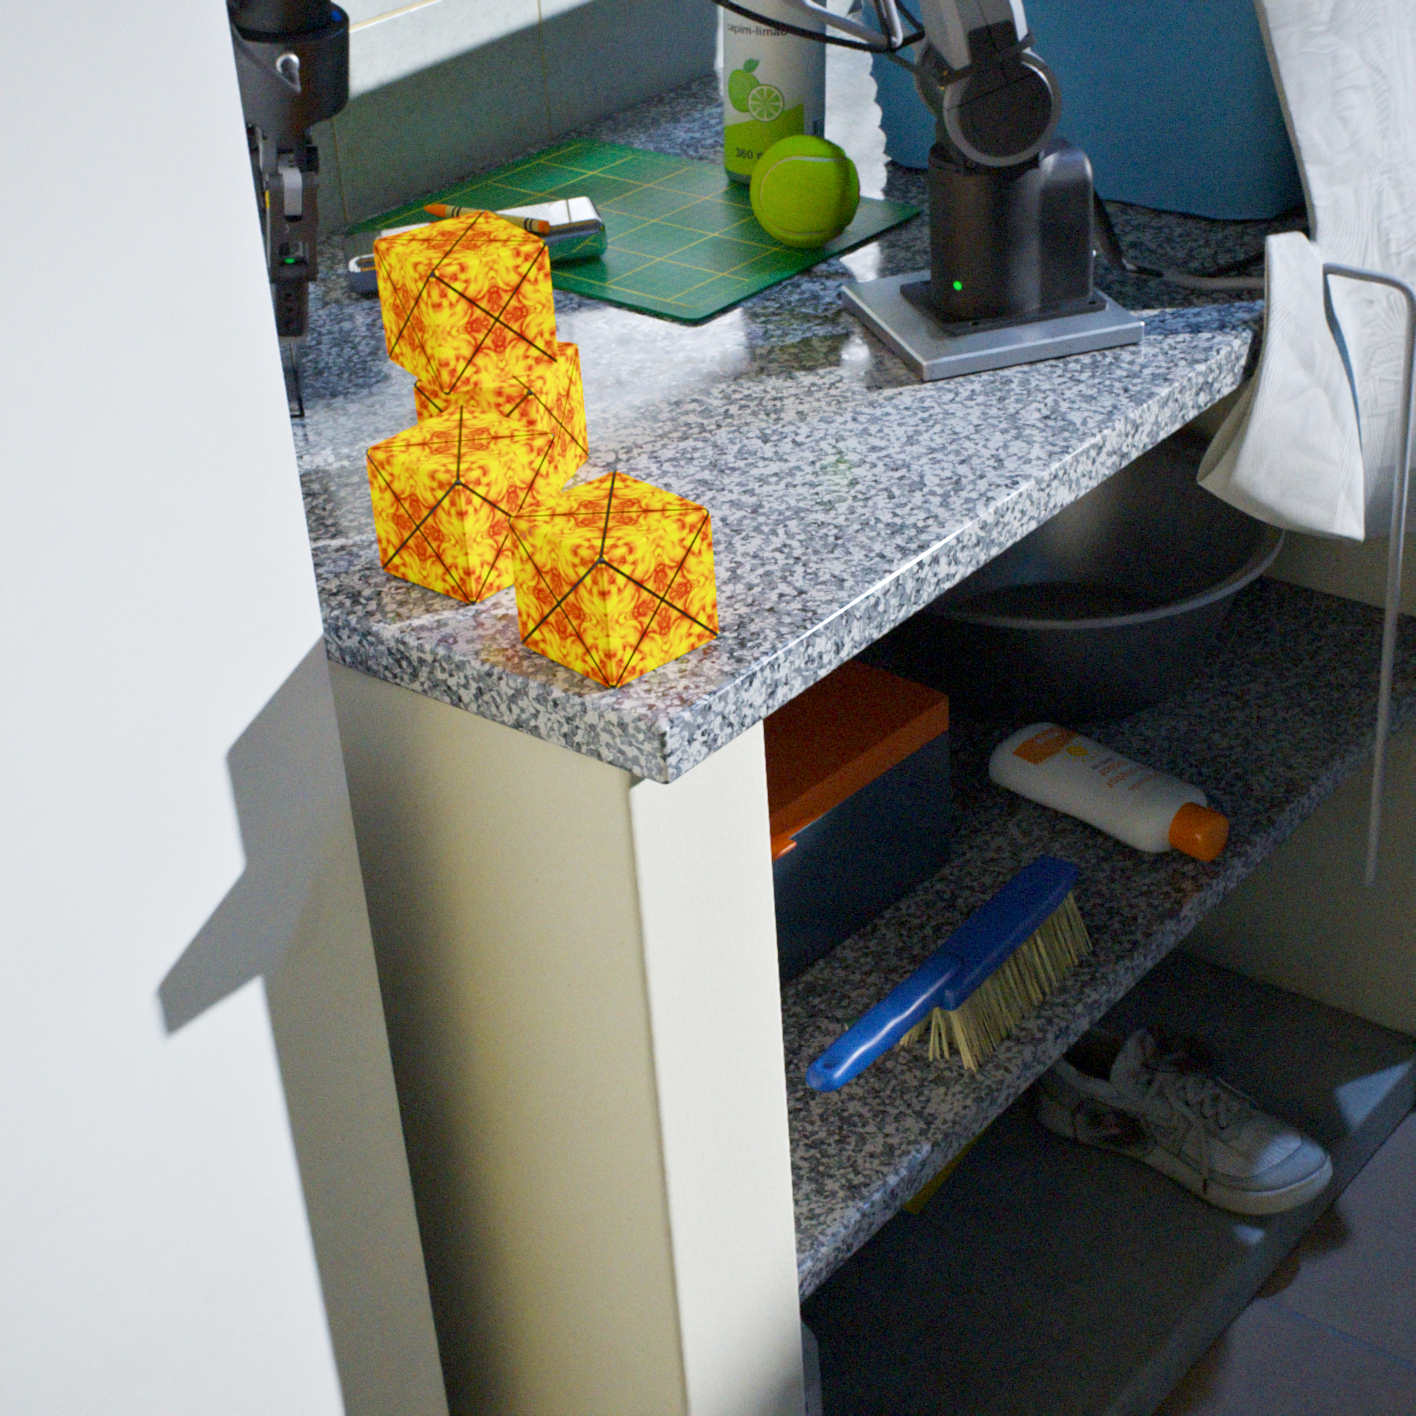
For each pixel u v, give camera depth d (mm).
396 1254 1274
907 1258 1978
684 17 1879
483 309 1233
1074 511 2061
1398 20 1491
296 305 1344
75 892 1041
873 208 1615
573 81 1804
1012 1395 1846
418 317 1238
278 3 1271
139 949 1078
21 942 1025
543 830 1179
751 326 1463
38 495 971
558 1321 1358
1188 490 2006
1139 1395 1864
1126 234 1555
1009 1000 1574
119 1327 1130
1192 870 1712
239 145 1001
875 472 1283
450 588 1190
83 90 936
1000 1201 2028
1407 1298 1988
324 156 1639
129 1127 1102
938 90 1362
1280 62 1421
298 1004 1166
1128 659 1834
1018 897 1593
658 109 1837
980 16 1318
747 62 1622
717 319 1476
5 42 904
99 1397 1132
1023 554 2071
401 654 1170
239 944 1125
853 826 1632
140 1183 1116
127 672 1030
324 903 1161
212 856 1097
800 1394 1410
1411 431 1591
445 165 1727
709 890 1202
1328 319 1451
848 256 1552
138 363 991
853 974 1636
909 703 1670
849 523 1235
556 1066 1255
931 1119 1507
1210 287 1459
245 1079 1152
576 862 1174
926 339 1397
